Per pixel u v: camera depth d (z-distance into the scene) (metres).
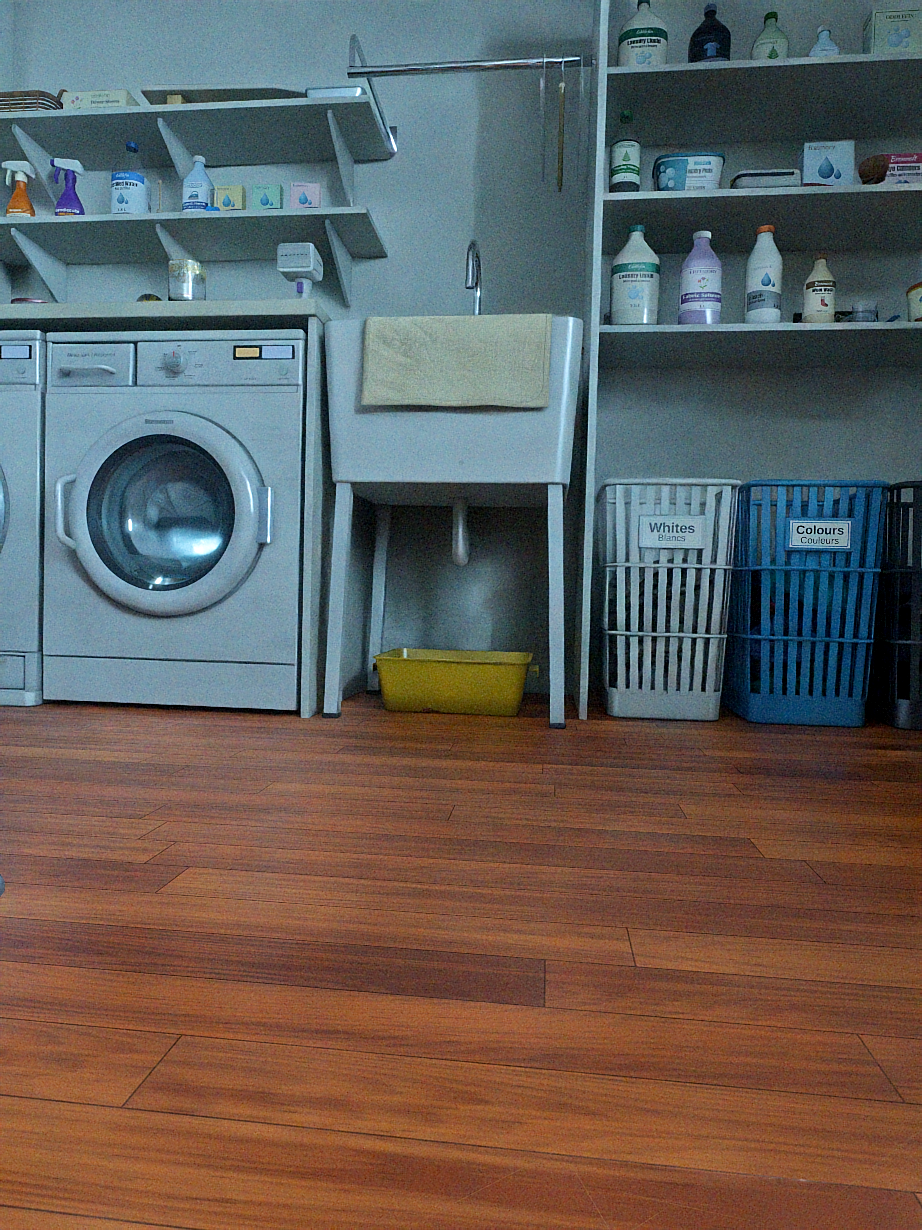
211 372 1.696
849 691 1.866
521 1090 0.443
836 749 1.495
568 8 2.322
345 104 2.122
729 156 2.281
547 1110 0.426
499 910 0.693
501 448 1.627
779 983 0.574
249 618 1.706
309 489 1.682
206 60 2.452
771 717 1.774
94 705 1.797
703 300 1.985
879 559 1.746
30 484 1.756
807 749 1.487
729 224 2.108
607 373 2.337
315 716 1.723
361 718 1.712
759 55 2.063
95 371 1.728
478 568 2.237
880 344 2.041
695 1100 0.438
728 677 1.999
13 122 2.246
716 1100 0.438
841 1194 0.371
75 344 1.733
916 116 2.126
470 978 0.570
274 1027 0.499
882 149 2.233
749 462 2.298
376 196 2.402
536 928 0.658
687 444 2.317
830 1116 0.427
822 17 2.242
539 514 2.213
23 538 1.761
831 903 0.729
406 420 1.645
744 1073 0.464
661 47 2.076
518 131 2.348
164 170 2.477
